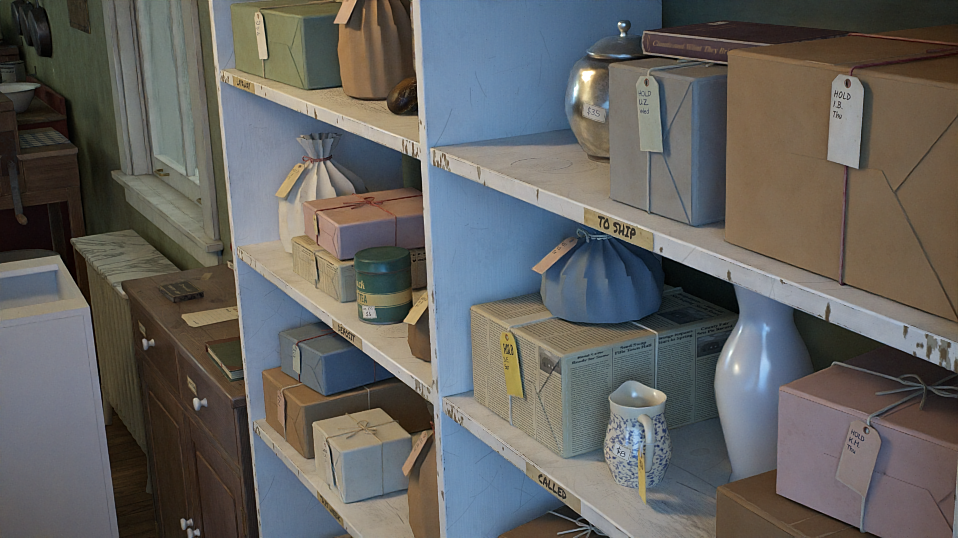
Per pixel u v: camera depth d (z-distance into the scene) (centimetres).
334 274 200.9
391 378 234.1
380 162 243.6
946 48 100.6
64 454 309.4
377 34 184.9
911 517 103.4
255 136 231.5
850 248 97.5
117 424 462.5
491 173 141.6
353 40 186.2
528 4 156.4
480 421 155.8
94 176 526.7
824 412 108.3
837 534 108.0
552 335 147.7
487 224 160.9
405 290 190.7
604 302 148.3
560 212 129.8
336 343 229.5
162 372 306.1
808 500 111.5
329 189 222.9
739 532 115.1
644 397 140.1
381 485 212.0
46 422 305.8
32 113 550.2
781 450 113.0
